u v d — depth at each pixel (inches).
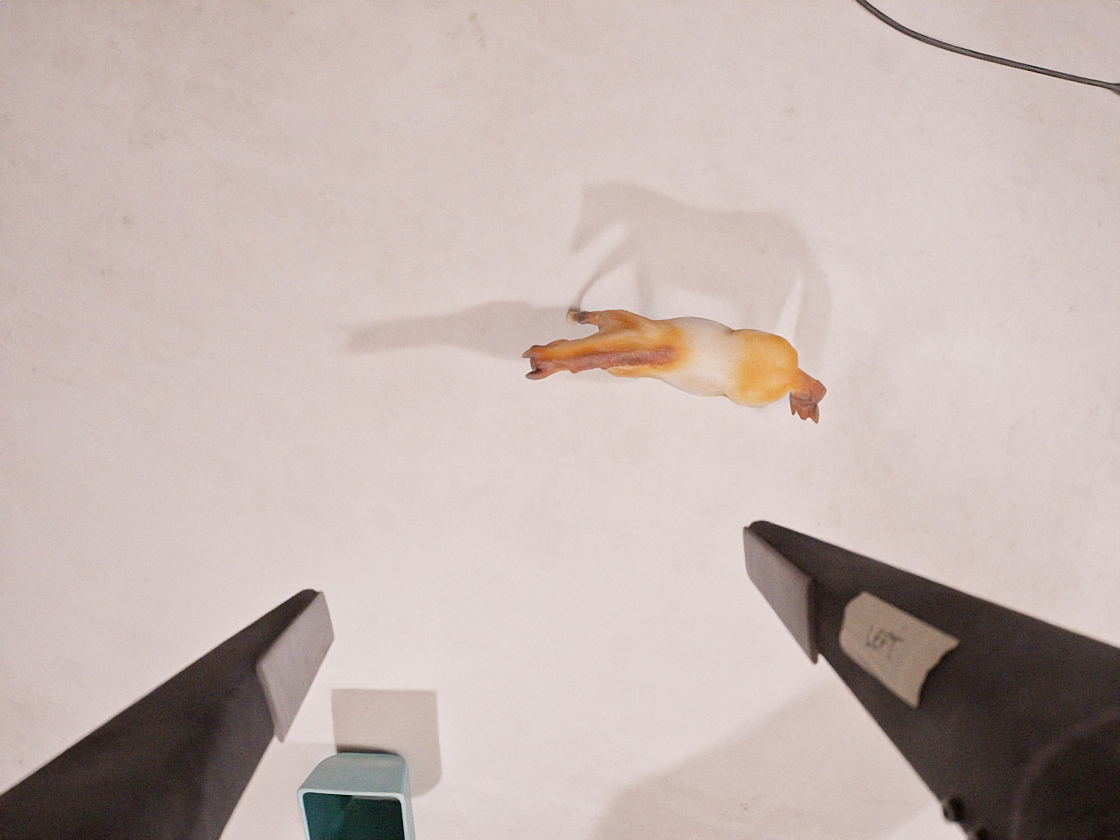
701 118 22.40
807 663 25.04
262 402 22.81
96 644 23.56
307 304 22.49
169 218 21.84
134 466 22.82
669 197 22.68
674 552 24.20
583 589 24.19
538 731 24.81
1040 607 25.40
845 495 24.28
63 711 23.84
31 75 20.78
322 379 22.83
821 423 23.90
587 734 24.92
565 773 25.09
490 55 21.79
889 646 2.99
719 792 25.57
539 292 22.86
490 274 22.70
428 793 24.94
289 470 23.14
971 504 24.63
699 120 22.41
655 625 24.50
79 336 22.13
